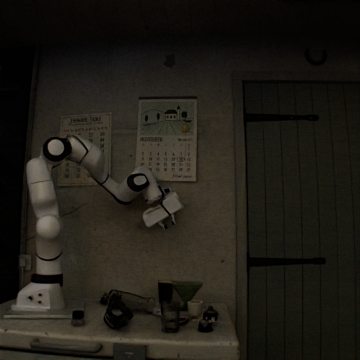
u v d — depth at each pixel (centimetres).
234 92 184.1
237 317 168.3
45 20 175.8
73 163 188.0
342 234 170.5
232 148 181.6
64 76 196.4
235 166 179.4
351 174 174.2
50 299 135.1
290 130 180.2
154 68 191.7
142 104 189.1
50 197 143.2
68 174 187.2
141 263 177.9
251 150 180.7
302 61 184.7
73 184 186.2
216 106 185.7
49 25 180.7
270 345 166.4
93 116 190.8
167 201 164.7
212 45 190.7
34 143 192.3
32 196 141.8
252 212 176.3
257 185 178.0
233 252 174.4
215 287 173.0
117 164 186.3
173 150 183.9
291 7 163.8
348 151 175.9
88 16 173.8
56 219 136.6
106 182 164.7
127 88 191.6
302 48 185.8
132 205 182.4
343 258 168.9
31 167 142.4
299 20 174.7
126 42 195.7
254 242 174.2
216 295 172.4
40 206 143.5
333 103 180.1
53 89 195.9
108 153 186.8
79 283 179.3
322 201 173.8
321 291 167.7
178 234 178.2
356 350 162.0
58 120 192.8
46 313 129.2
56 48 199.6
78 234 183.0
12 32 185.7
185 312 143.2
